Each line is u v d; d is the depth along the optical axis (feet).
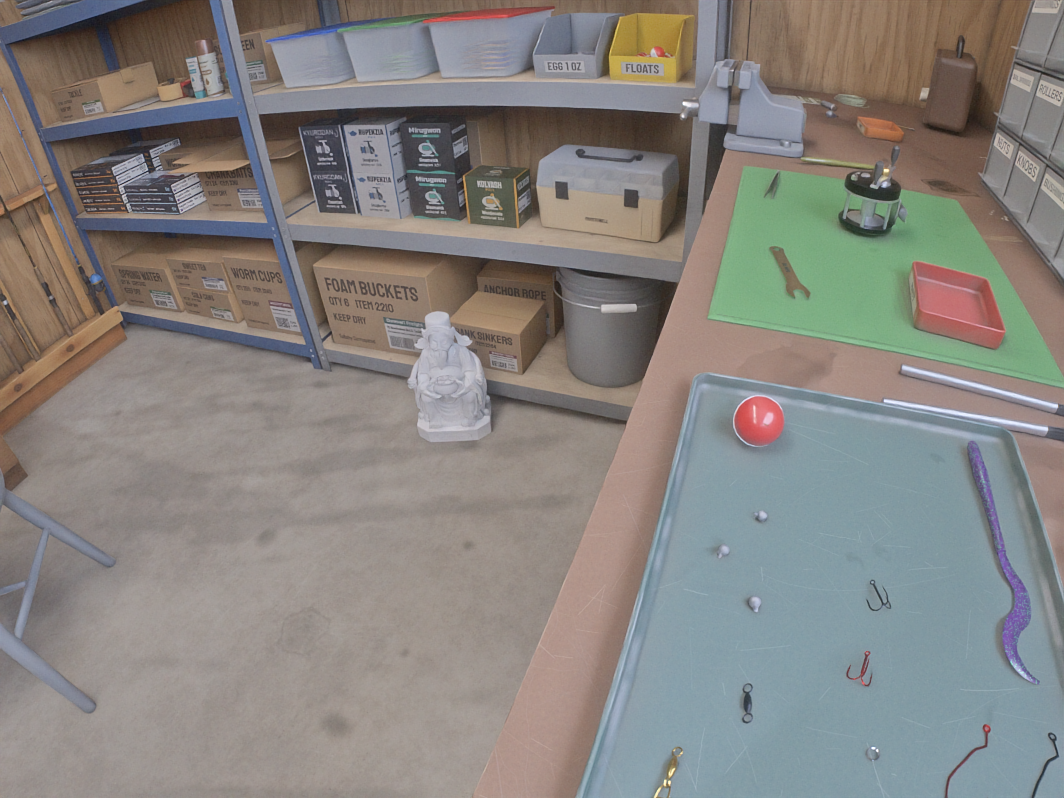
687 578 0.949
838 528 1.000
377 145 4.935
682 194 5.430
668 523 1.038
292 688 3.748
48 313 6.905
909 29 3.772
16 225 6.194
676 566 0.969
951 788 0.627
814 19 4.034
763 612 0.886
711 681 0.805
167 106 5.124
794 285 1.686
